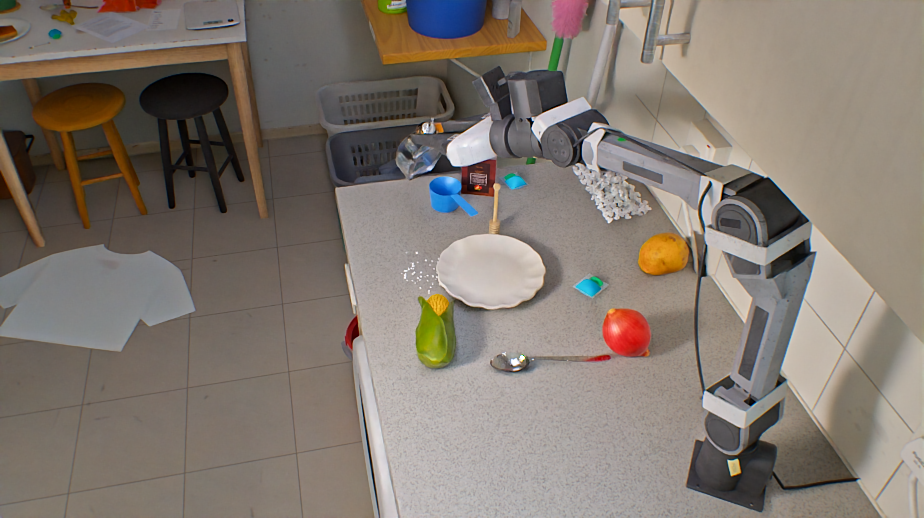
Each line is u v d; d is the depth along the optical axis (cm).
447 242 137.8
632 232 141.0
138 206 285.5
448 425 107.3
